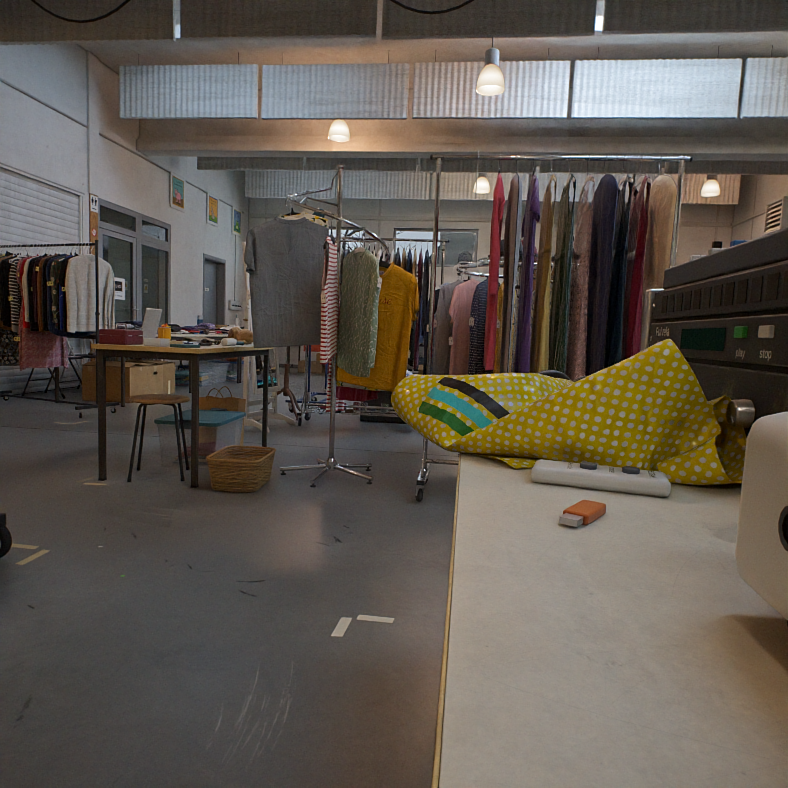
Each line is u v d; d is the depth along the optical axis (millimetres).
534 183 2907
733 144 7827
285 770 1197
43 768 1175
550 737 188
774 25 4916
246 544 2432
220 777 1171
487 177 11452
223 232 12054
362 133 8487
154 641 1661
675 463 535
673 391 541
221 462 3148
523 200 11433
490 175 11430
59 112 7164
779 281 525
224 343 3719
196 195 10806
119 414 5696
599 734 191
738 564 277
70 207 7519
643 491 491
